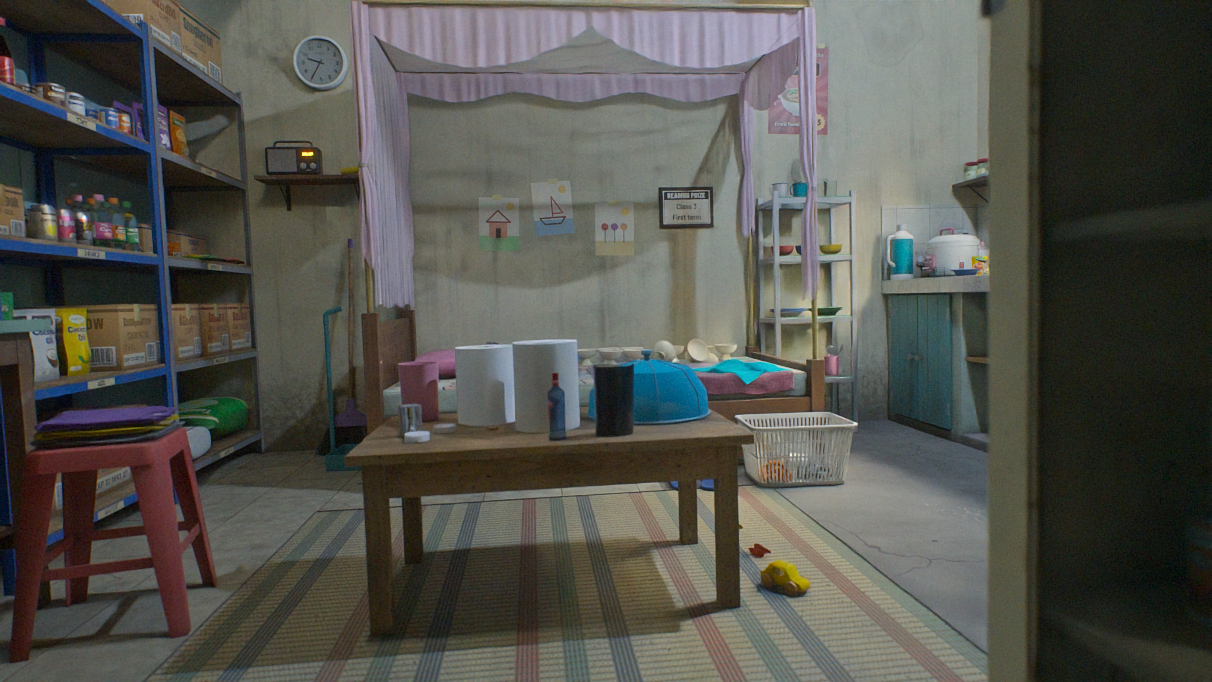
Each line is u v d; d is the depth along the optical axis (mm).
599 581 1895
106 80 3163
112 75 3170
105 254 2397
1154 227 518
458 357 1901
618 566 1997
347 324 3767
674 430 1743
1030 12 603
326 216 3724
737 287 3988
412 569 2032
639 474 1673
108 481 2477
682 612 1694
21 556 1569
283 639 1620
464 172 3789
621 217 3893
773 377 3065
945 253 3748
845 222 4036
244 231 3654
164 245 2786
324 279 3741
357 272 3757
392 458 1577
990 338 671
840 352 3869
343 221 3735
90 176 3021
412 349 3734
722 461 1691
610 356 3574
